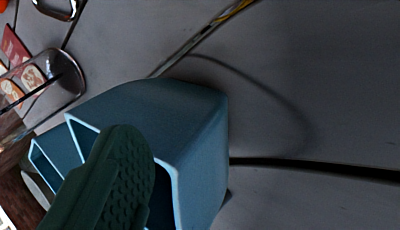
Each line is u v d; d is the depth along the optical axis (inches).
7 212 214.26
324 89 5.32
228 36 5.71
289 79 5.44
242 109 6.33
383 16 4.69
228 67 6.07
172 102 6.12
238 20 5.40
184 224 5.26
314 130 5.77
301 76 5.33
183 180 4.71
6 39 17.21
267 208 7.59
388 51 4.84
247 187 7.55
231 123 6.76
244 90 6.05
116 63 9.78
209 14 5.82
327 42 4.97
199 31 6.28
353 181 6.09
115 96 7.17
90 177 3.17
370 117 5.34
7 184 223.37
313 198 6.70
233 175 7.64
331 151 5.89
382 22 4.71
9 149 104.55
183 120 5.40
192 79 7.23
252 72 5.73
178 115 5.61
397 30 4.72
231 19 5.49
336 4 4.74
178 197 4.77
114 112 6.53
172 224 6.44
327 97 5.37
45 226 2.86
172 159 4.59
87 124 6.47
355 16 4.75
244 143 6.79
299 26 4.98
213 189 5.83
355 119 5.43
